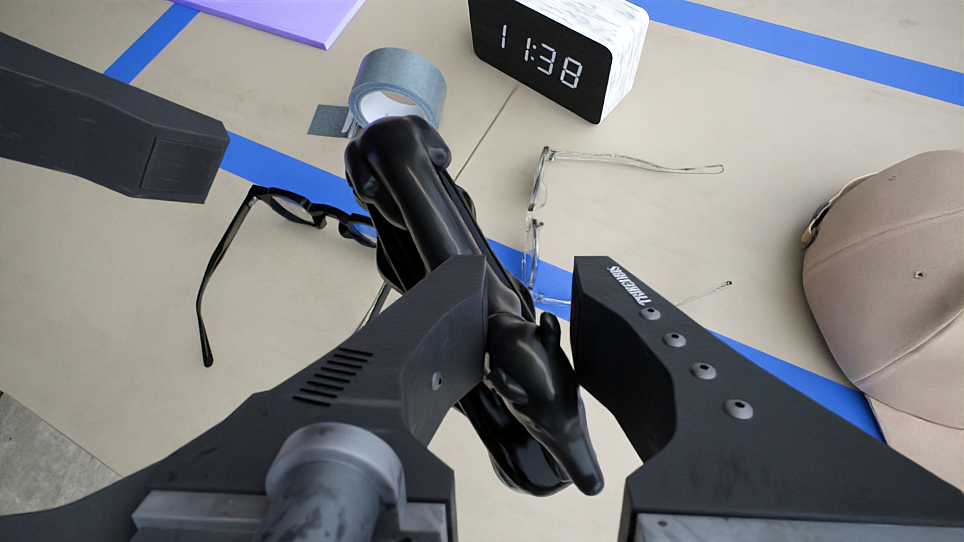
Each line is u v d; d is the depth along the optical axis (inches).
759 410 3.15
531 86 19.24
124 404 15.66
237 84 20.78
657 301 4.40
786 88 18.39
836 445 2.88
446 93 17.97
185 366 16.00
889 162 16.82
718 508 2.54
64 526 2.67
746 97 18.38
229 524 2.59
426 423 4.22
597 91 17.02
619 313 4.24
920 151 16.89
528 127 18.65
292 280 16.91
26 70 4.81
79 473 45.79
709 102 18.42
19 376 16.34
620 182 17.38
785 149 17.36
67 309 17.19
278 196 16.20
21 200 19.27
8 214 19.05
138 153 5.47
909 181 12.77
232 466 2.85
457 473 14.05
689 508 2.54
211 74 21.14
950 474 12.61
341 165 18.67
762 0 20.22
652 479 2.71
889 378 12.76
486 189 17.72
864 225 13.05
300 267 17.09
